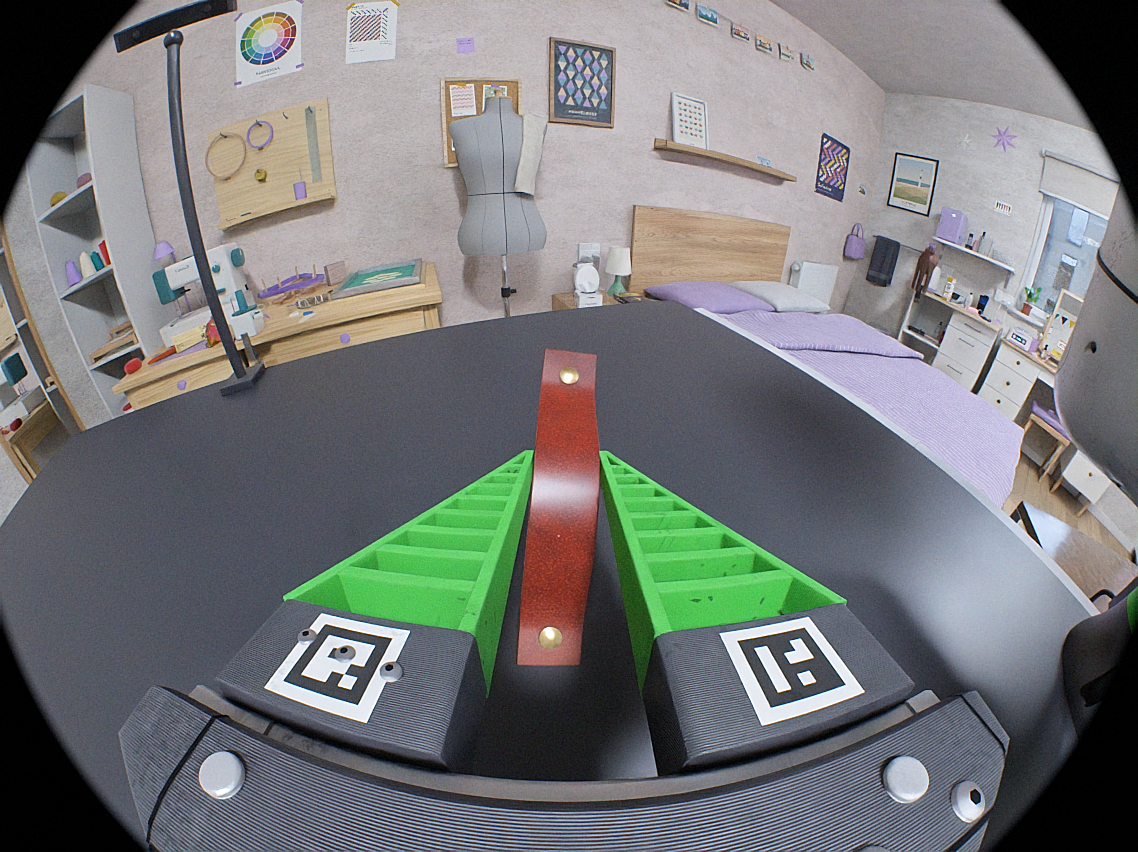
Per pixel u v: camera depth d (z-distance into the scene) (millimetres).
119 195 530
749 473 272
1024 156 825
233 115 733
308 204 1100
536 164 1099
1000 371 1404
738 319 1523
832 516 229
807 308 1857
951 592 155
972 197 1392
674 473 274
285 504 232
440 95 1072
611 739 125
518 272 1689
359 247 1318
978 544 181
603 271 1857
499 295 1720
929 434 858
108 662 84
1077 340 83
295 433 307
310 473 262
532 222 1215
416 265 1229
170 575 157
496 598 69
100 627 99
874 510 230
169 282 755
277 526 213
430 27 862
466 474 270
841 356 1342
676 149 1480
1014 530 184
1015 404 1321
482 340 486
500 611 73
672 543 84
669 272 1955
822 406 360
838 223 2296
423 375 403
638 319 564
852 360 1310
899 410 985
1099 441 70
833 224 2281
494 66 1066
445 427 320
